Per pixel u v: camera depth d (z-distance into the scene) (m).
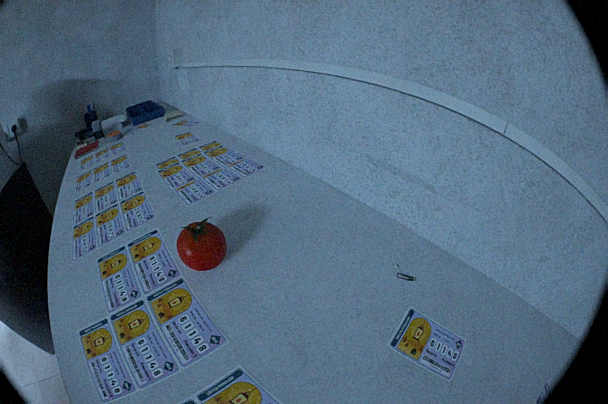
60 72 0.535
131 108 0.959
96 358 0.113
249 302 0.221
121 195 0.366
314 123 0.389
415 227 0.311
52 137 0.644
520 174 0.150
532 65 0.085
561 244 0.094
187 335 0.176
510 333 0.119
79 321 0.142
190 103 0.781
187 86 0.748
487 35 0.118
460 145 0.213
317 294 0.233
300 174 0.450
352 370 0.151
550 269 0.109
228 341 0.178
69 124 0.712
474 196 0.216
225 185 0.408
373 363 0.155
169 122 0.751
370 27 0.231
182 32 0.623
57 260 0.203
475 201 0.217
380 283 0.241
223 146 0.551
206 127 0.682
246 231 0.315
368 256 0.279
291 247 0.293
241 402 0.122
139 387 0.107
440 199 0.262
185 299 0.214
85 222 0.289
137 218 0.317
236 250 0.285
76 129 0.760
